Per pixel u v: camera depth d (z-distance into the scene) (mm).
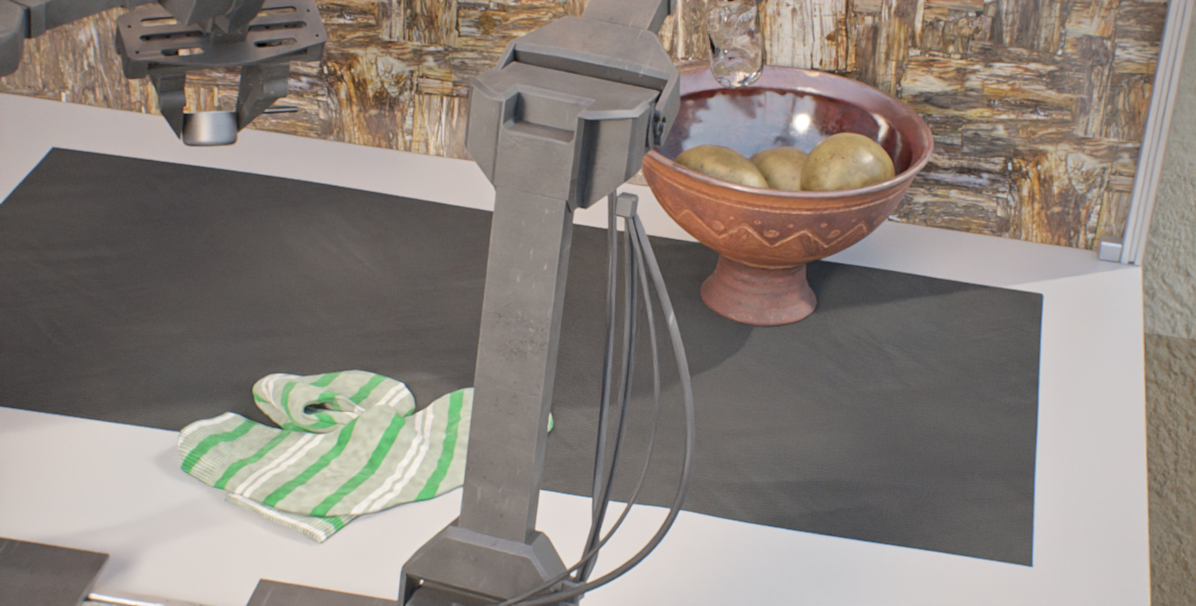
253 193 2326
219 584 1789
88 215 2263
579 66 1455
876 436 2030
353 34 2385
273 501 1863
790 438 2017
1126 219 2330
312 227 2275
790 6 2297
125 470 1908
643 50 1453
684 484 1375
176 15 1740
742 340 2152
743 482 1955
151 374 2031
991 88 2299
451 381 2056
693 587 1828
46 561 1736
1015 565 1885
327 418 1940
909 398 2087
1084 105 2291
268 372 2047
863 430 2037
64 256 2193
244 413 1990
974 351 2165
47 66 2456
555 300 1407
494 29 2357
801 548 1883
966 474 1990
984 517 1938
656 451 1985
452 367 2076
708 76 2237
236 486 1877
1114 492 1985
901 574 1863
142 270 2181
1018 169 2330
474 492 1454
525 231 1397
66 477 1894
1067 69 2279
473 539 1458
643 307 2190
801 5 2295
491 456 1444
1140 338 2210
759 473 1968
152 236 2237
